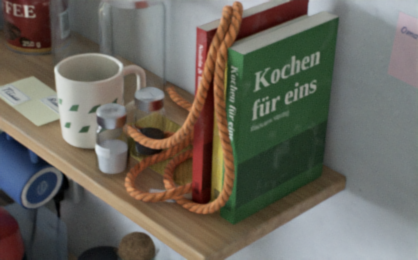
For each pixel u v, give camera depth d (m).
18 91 1.253
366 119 1.050
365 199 1.094
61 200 1.608
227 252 0.982
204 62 0.943
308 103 1.018
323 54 1.001
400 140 1.022
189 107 1.219
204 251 0.966
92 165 1.103
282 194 1.054
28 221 1.764
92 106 1.098
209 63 0.926
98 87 1.087
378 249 1.106
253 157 0.984
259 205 1.029
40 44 1.348
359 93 1.044
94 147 1.129
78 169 1.095
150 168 1.102
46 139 1.152
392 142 1.032
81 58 1.150
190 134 1.099
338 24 1.033
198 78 0.959
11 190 1.281
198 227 1.002
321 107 1.040
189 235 0.989
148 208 1.030
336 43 1.044
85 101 1.094
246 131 0.956
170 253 1.455
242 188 0.992
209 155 1.008
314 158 1.073
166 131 1.150
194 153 1.009
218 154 0.994
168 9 1.250
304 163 1.062
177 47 1.264
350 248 1.142
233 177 0.966
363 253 1.128
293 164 1.046
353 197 1.108
